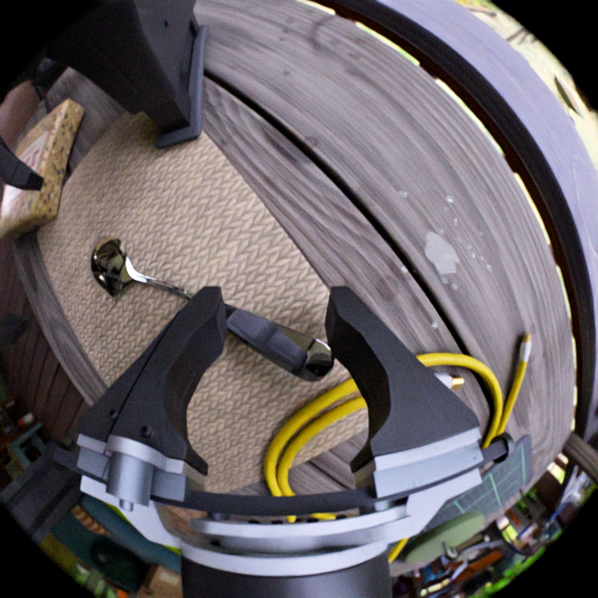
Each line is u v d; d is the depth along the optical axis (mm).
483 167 126
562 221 141
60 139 107
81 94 120
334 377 144
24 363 1092
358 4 116
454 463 53
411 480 51
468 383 147
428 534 169
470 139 123
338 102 125
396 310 142
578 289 156
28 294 151
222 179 131
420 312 142
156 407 64
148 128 126
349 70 120
